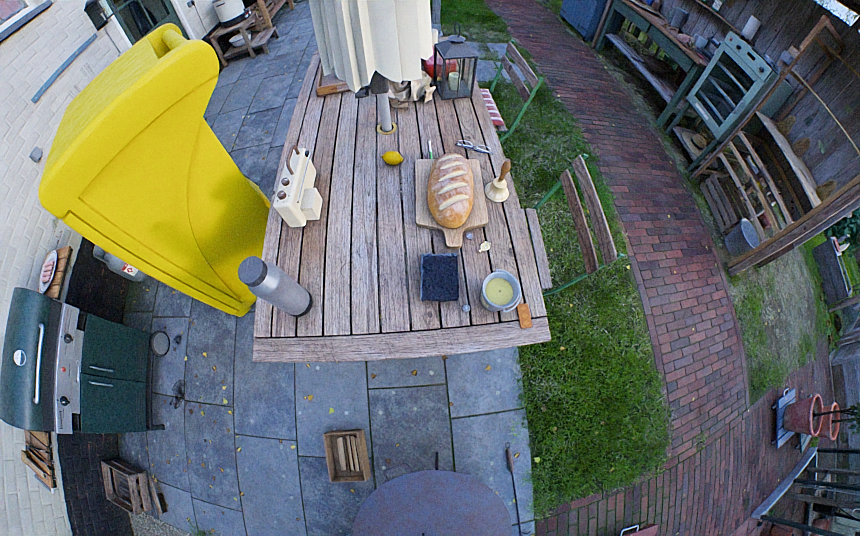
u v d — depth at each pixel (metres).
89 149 0.422
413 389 1.366
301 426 1.288
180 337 1.457
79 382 0.700
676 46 1.533
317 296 0.796
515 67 2.443
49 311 0.605
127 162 0.560
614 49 2.809
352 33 0.574
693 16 1.436
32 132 0.594
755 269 1.516
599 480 1.105
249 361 1.417
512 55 1.253
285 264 0.837
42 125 0.659
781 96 0.832
